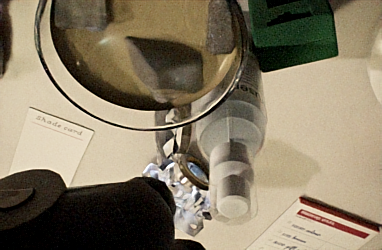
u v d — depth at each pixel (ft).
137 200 0.219
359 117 1.322
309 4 0.984
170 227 0.226
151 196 0.226
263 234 1.680
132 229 0.211
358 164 1.445
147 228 0.214
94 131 1.393
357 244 1.680
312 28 0.959
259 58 1.014
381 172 1.465
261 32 0.971
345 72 1.223
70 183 1.550
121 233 0.210
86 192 0.226
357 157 1.425
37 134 1.403
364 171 1.464
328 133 1.365
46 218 0.217
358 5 1.097
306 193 1.541
